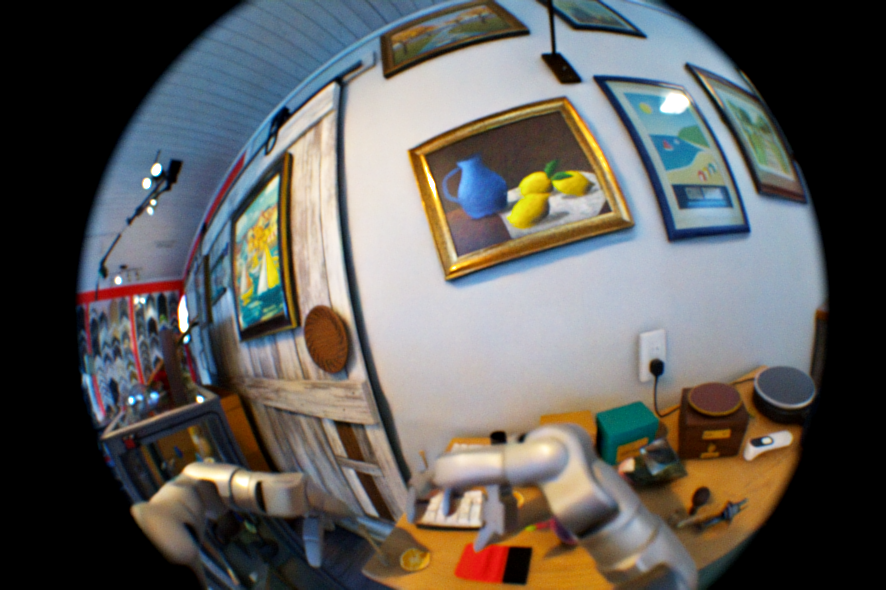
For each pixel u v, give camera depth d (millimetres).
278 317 737
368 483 758
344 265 647
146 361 1276
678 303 398
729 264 312
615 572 62
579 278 484
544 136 444
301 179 681
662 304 416
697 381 383
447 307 595
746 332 296
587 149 410
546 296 515
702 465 186
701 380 377
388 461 677
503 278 542
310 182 664
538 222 485
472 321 579
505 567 185
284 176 662
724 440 165
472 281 567
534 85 431
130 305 1033
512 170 485
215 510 108
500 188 501
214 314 1180
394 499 722
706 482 148
